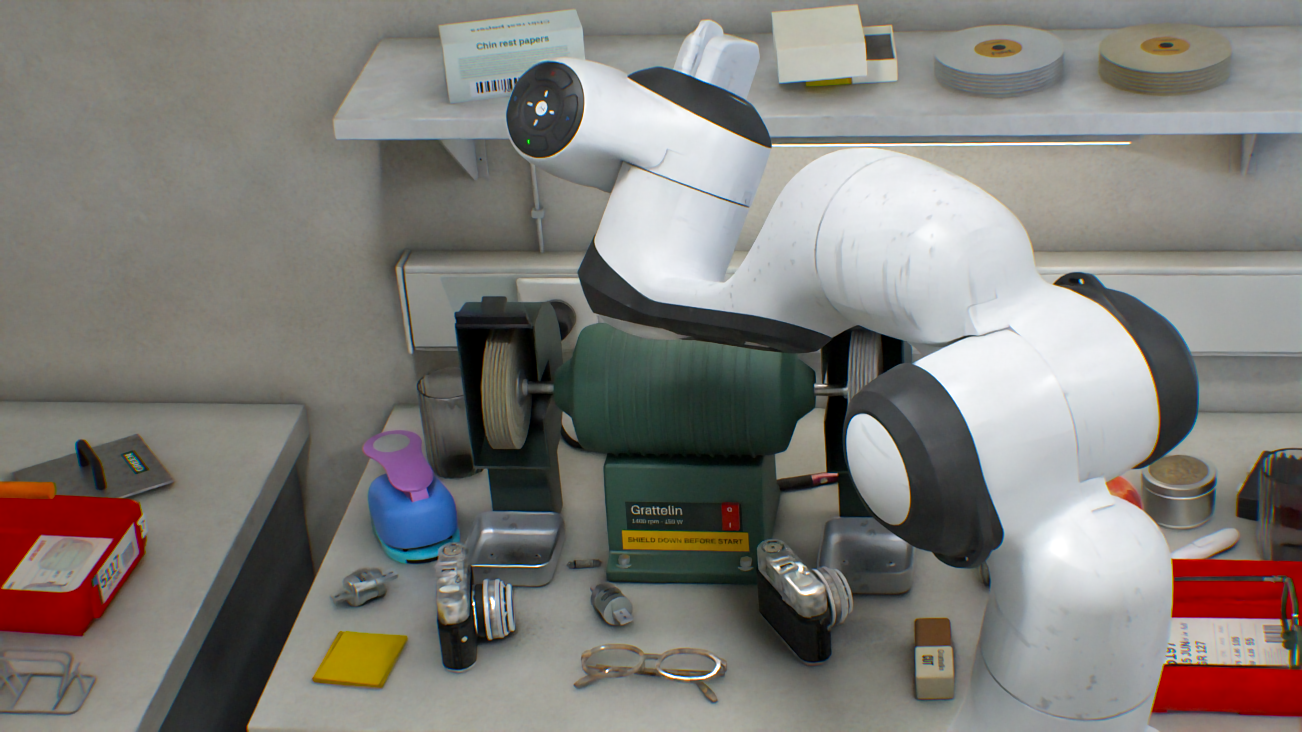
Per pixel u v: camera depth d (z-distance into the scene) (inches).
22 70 103.13
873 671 89.59
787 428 93.12
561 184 102.38
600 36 98.77
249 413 108.61
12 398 111.14
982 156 99.31
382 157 102.87
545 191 102.64
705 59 76.81
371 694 90.43
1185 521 95.94
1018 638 58.72
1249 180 98.31
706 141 69.37
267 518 106.56
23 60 102.90
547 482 97.72
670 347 92.96
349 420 109.35
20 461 106.39
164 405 109.72
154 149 104.10
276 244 105.54
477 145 101.90
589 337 93.81
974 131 90.29
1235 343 99.99
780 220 63.29
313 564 113.39
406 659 92.13
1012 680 59.46
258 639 105.53
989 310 58.94
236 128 103.12
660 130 69.50
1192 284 98.98
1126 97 90.33
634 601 94.36
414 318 104.47
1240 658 88.31
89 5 101.30
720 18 97.94
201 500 102.69
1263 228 99.22
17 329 109.33
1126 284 99.36
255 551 105.03
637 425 93.00
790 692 88.85
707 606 93.76
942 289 58.67
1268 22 95.10
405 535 97.06
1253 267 98.48
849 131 90.93
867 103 91.43
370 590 95.00
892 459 57.01
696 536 95.10
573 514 99.87
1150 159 98.43
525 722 88.38
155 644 94.06
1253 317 99.33
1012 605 58.62
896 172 60.86
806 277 62.43
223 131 103.27
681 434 93.04
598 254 70.55
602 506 100.24
